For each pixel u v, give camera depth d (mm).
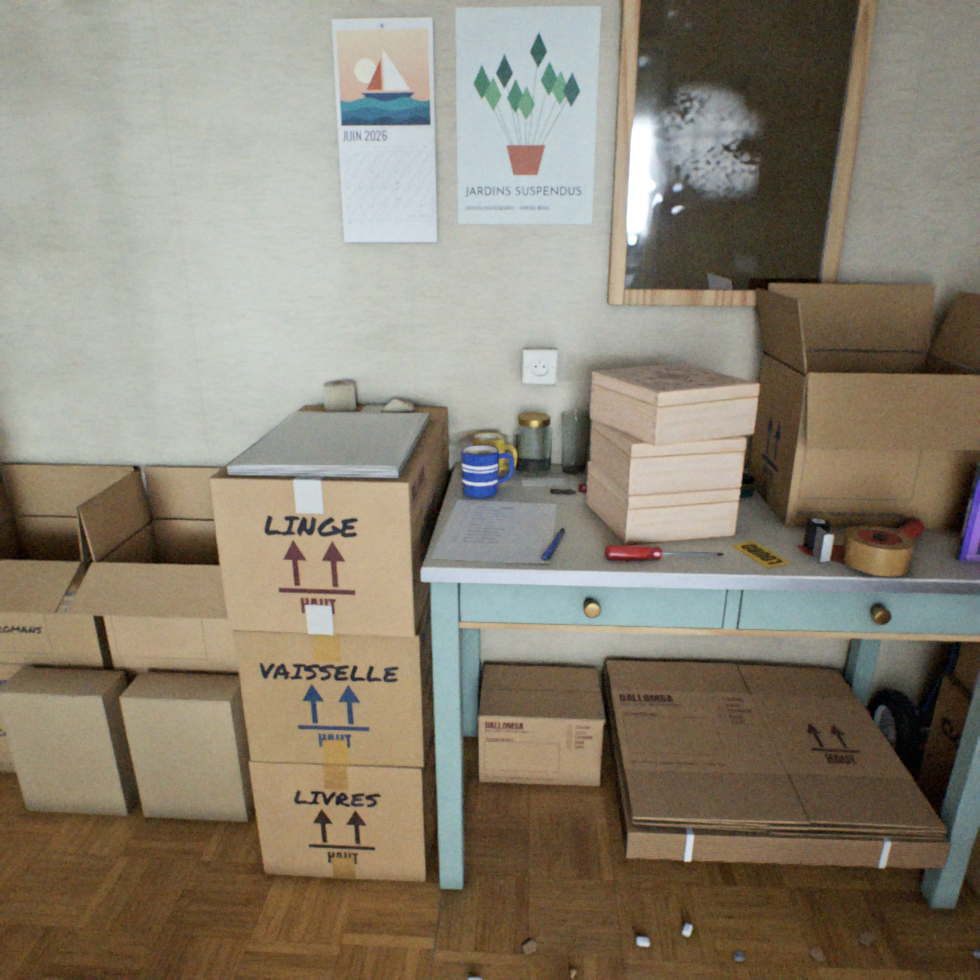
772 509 1517
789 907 1506
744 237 1612
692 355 1717
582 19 1498
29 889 1540
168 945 1423
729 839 1441
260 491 1277
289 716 1438
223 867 1600
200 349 1775
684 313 1686
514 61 1531
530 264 1668
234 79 1570
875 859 1439
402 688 1405
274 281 1711
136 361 1793
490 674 1945
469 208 1633
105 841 1665
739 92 1516
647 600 1296
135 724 1644
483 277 1683
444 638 1341
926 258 1617
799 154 1549
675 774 1554
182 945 1424
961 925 1462
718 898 1528
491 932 1454
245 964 1388
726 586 1248
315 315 1733
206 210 1665
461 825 1489
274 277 1708
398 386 1780
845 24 1463
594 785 1836
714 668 1926
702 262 1635
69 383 1821
